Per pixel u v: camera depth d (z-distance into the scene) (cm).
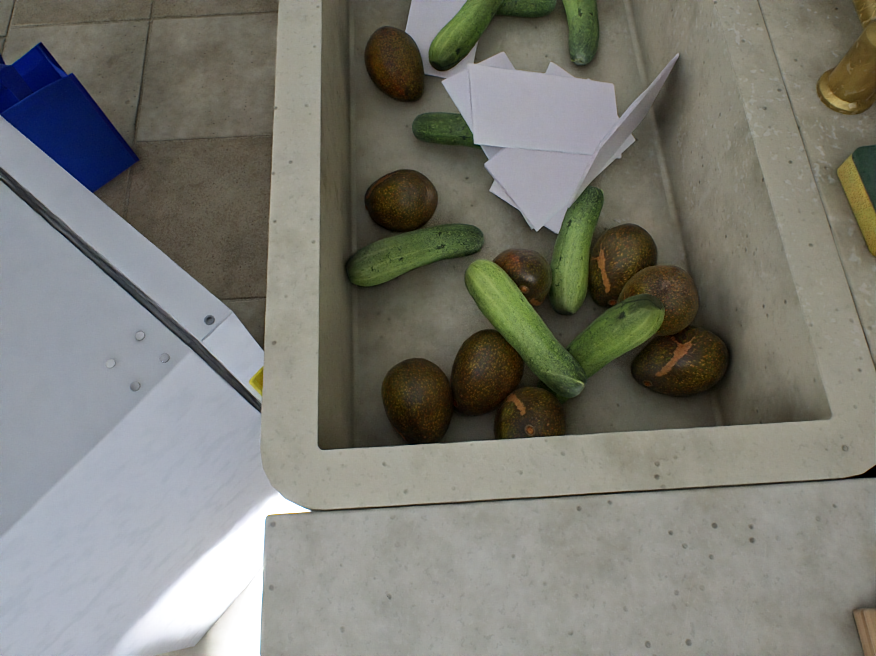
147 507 72.6
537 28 91.9
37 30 187.8
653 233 79.7
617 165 83.4
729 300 67.7
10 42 186.2
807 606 46.5
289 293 56.0
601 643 45.8
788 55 65.0
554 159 79.4
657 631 46.0
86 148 156.5
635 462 50.4
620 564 47.7
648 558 47.8
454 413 71.7
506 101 77.7
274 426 51.8
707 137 70.8
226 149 171.8
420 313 76.1
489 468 50.3
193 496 81.1
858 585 47.0
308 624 46.4
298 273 56.7
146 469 67.0
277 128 62.4
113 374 59.3
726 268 68.0
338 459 50.7
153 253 63.8
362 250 72.3
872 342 53.8
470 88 76.2
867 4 58.2
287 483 50.1
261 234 162.3
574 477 50.0
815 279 55.9
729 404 68.9
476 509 49.2
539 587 47.2
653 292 64.4
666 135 82.2
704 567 47.5
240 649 128.0
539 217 77.2
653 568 47.6
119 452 60.7
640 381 69.4
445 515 49.1
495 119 76.7
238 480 90.3
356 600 47.0
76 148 154.6
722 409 70.6
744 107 62.8
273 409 52.3
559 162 79.6
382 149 84.7
